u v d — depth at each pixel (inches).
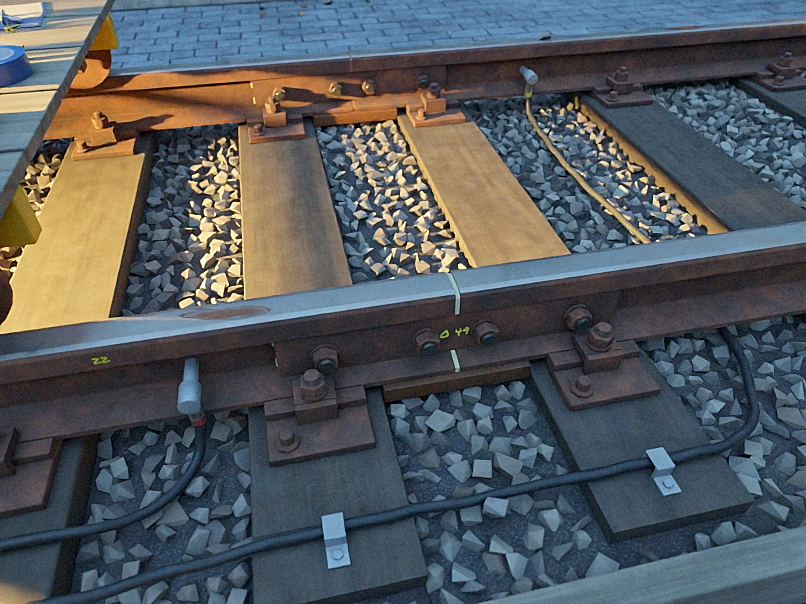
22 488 31.92
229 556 29.20
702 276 38.56
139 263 50.39
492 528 32.08
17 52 40.01
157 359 32.96
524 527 32.12
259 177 58.49
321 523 31.07
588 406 36.65
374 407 36.85
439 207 56.36
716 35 73.16
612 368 38.23
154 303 46.81
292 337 34.12
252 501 32.03
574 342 38.70
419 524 31.64
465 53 67.72
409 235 51.96
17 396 33.97
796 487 35.03
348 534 30.60
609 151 67.18
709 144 63.83
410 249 51.37
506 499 33.35
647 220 56.54
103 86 61.59
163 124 64.64
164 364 34.81
